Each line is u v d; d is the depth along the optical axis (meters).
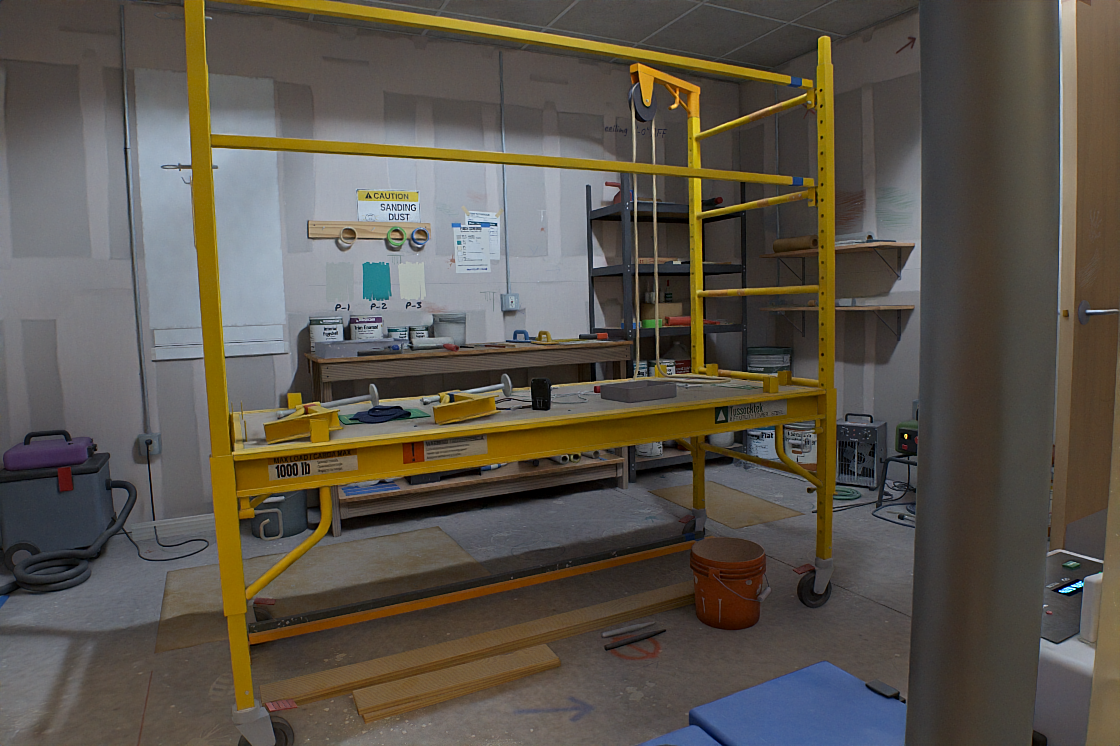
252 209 3.486
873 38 3.799
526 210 4.170
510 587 2.426
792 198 2.340
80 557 2.768
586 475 3.846
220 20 3.351
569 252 4.320
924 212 0.167
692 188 2.819
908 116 3.647
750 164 4.784
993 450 0.156
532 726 1.717
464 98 3.946
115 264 3.229
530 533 3.229
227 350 3.467
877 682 0.934
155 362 3.338
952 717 0.166
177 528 3.309
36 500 2.826
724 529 3.195
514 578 2.519
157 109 3.257
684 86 2.718
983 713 0.162
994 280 0.153
